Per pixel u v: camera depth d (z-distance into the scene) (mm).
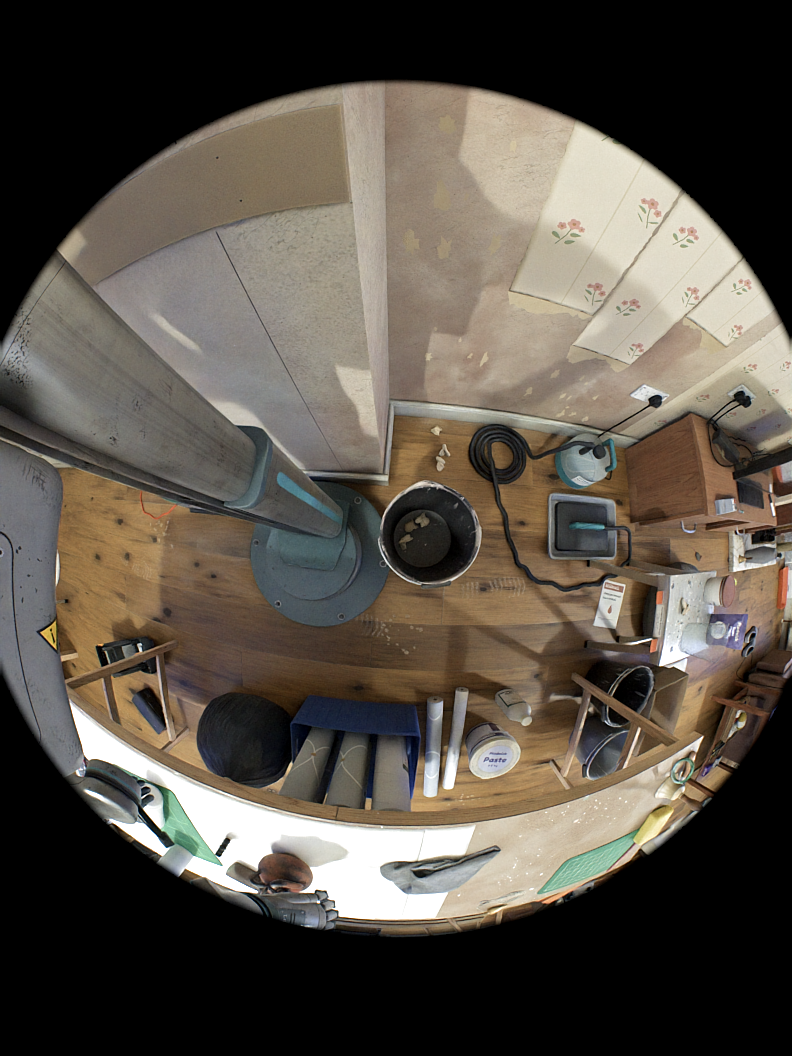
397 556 1039
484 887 249
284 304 294
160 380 166
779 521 695
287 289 270
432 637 1058
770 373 333
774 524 660
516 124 136
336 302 297
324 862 272
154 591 1057
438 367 873
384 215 350
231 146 75
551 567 1103
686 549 1118
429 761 914
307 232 194
